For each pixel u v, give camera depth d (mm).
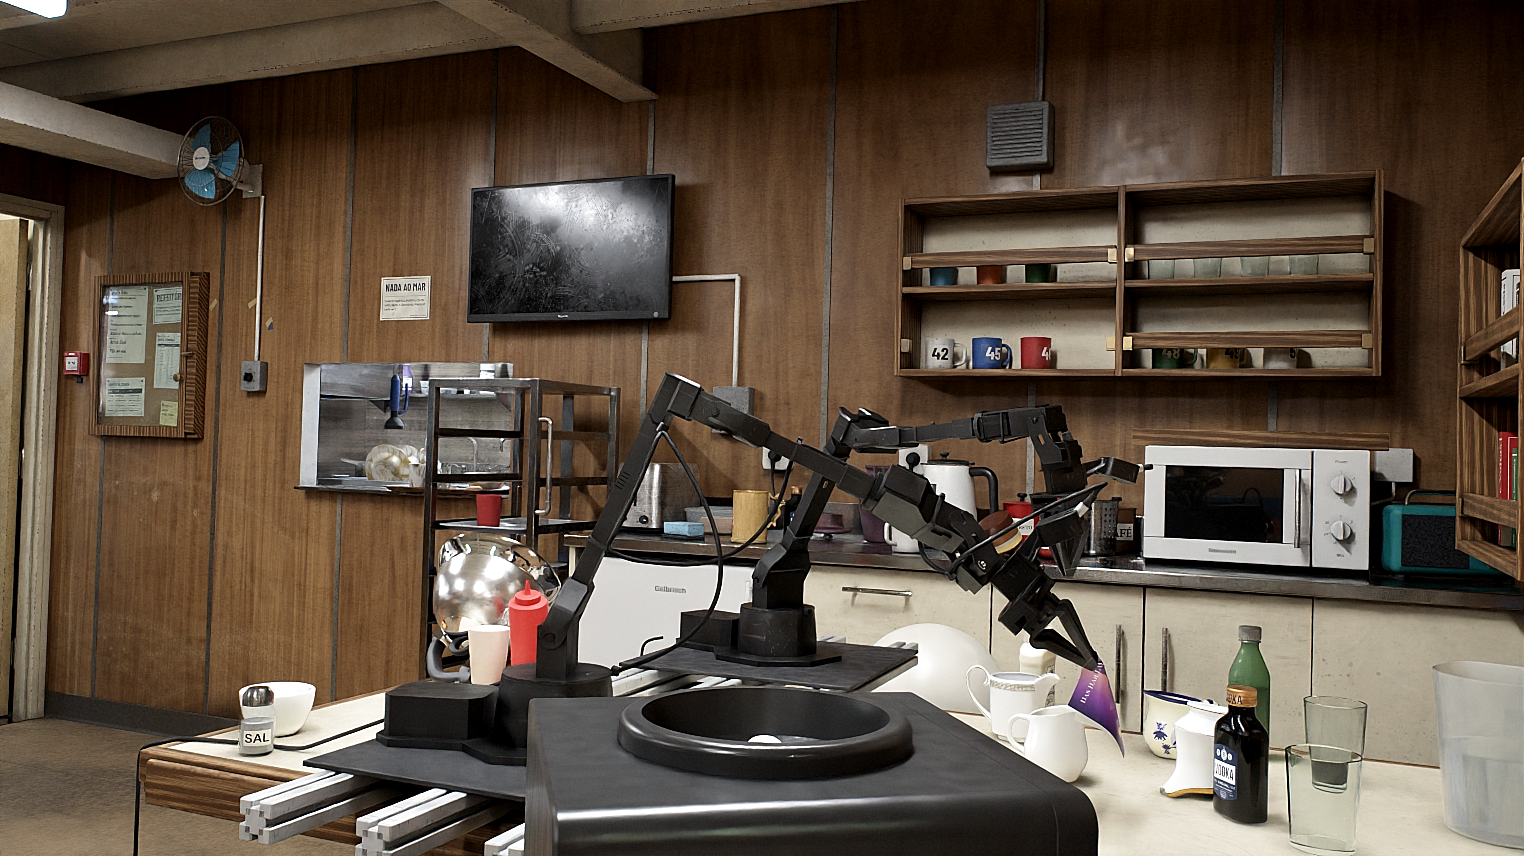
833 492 3504
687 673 1850
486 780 1217
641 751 653
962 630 2760
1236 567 2722
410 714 1351
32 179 4716
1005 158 3252
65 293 4846
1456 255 2888
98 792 3809
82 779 3946
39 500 4757
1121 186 3010
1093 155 3239
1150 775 1485
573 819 550
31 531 4755
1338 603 2452
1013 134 3242
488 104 4042
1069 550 1659
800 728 767
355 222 4255
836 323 3517
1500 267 2295
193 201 4296
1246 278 2889
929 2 3437
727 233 3669
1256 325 3054
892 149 3466
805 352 3553
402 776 1223
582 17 3408
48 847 3296
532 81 3974
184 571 4531
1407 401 2920
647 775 619
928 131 3425
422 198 4140
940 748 692
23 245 4796
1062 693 2666
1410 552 2540
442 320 4089
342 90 4300
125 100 4744
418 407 7708
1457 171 2894
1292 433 2756
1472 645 2355
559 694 1315
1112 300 3198
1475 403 2304
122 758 4213
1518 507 1691
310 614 4278
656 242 3655
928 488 1364
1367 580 2499
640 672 1867
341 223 4281
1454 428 2878
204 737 1521
